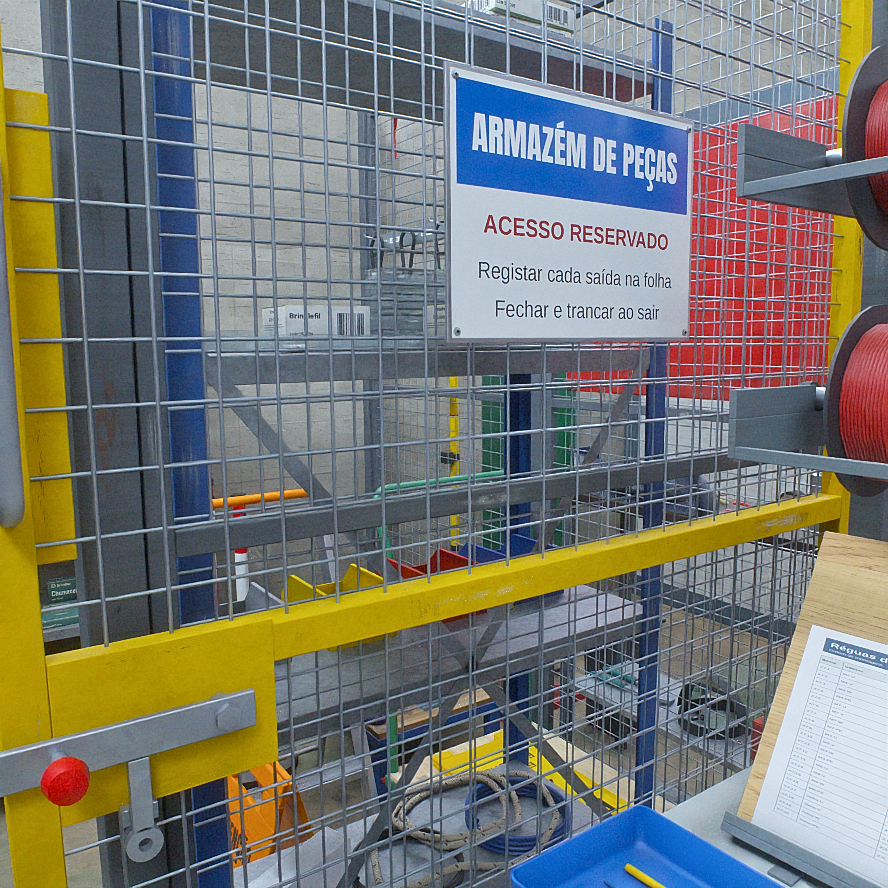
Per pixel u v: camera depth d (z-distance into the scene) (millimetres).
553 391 2274
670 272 908
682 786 2359
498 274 765
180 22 709
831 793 697
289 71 1010
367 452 3204
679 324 927
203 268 2816
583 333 838
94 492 578
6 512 489
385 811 933
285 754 2321
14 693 546
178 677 612
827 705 731
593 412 4179
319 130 3015
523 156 768
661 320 908
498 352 965
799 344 1220
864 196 690
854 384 697
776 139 711
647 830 724
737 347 1787
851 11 1093
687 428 3834
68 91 584
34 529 561
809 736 730
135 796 581
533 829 1285
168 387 738
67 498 572
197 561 770
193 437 756
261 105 2874
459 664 993
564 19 1122
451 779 1388
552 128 785
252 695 628
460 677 801
